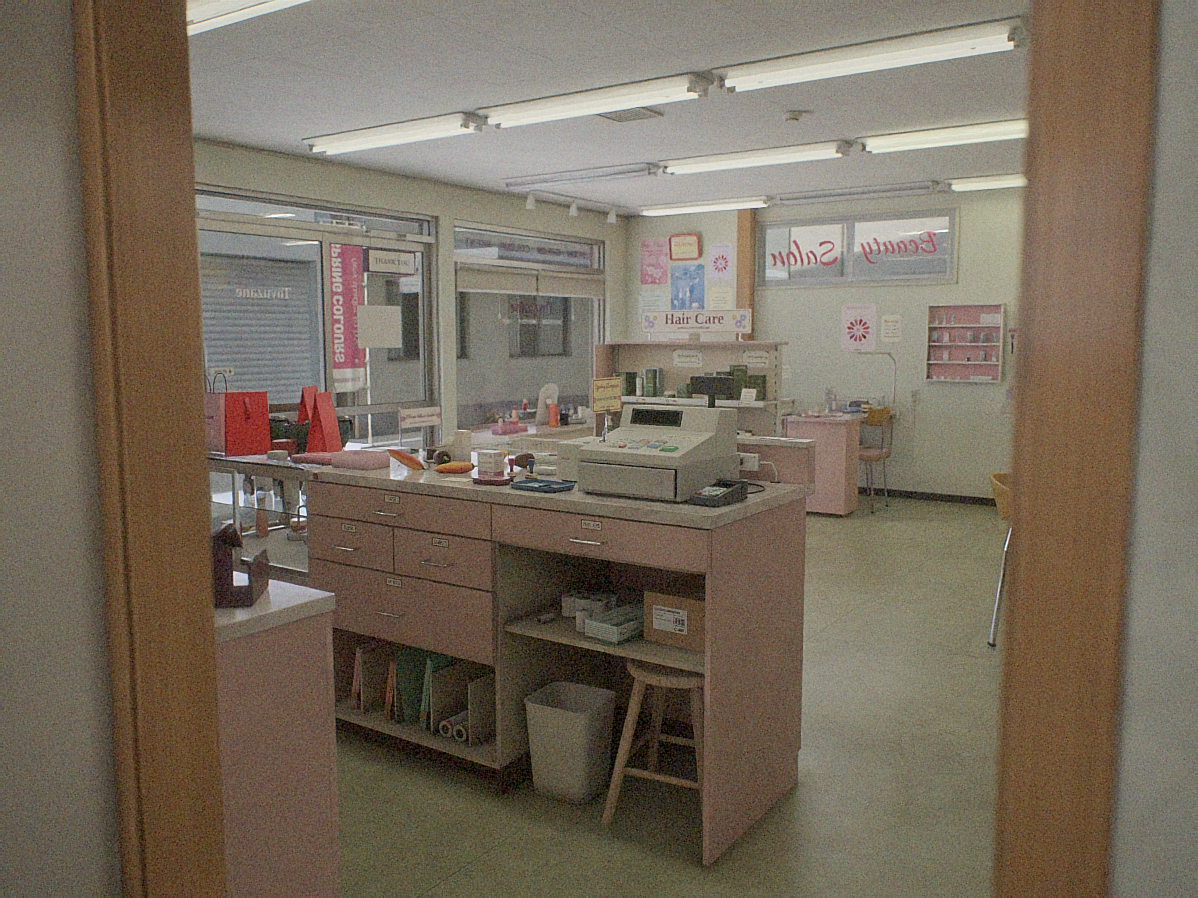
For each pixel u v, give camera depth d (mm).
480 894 2399
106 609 1190
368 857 2570
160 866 1220
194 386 1220
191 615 1236
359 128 5438
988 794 2917
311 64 4151
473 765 3047
